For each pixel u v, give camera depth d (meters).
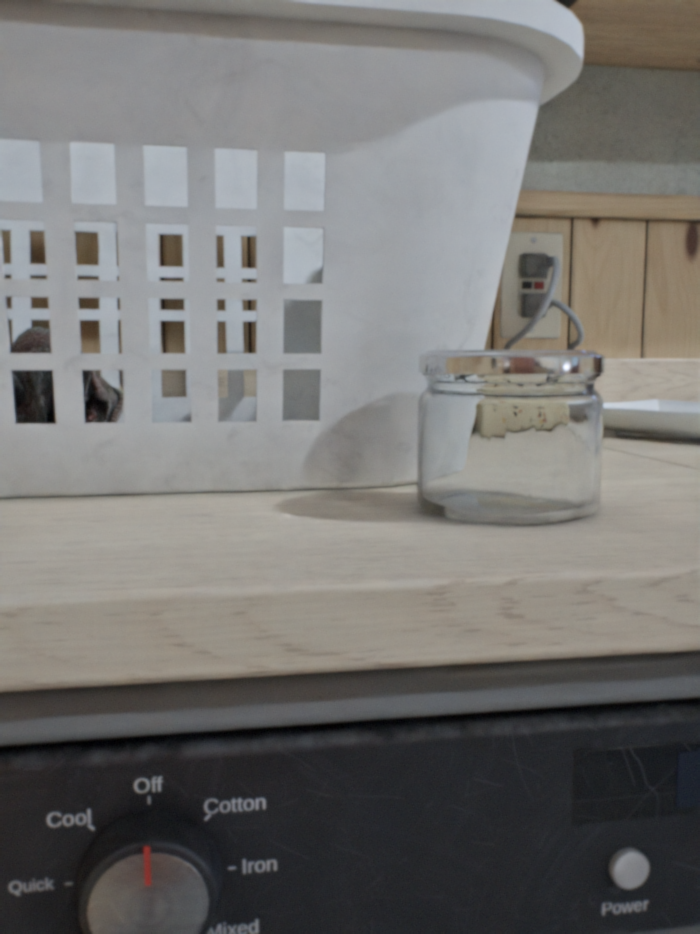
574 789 0.358
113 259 0.732
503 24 0.430
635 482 0.524
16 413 0.486
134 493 0.474
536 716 0.357
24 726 0.320
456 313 0.491
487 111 0.460
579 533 0.374
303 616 0.294
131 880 0.311
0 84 0.408
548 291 0.903
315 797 0.341
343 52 0.431
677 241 1.007
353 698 0.340
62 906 0.329
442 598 0.301
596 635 0.313
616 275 1.000
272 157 0.438
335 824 0.343
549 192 0.959
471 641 0.305
